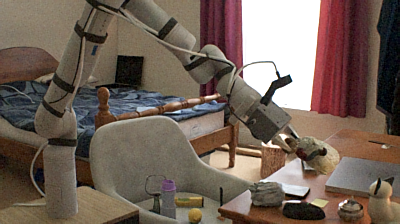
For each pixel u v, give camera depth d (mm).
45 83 4000
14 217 1228
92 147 1709
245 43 4333
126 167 1787
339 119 3916
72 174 1241
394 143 1735
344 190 1187
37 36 4379
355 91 3706
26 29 4256
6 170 3577
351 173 1309
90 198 1394
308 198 1163
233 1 4215
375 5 3573
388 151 1618
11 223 1188
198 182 1917
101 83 5231
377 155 1565
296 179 1312
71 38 1078
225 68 1101
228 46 4275
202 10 4393
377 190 902
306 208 1031
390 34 2118
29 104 3605
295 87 4336
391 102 2179
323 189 1229
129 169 1797
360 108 3689
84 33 1042
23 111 3260
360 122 3822
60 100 1134
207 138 3392
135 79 5128
